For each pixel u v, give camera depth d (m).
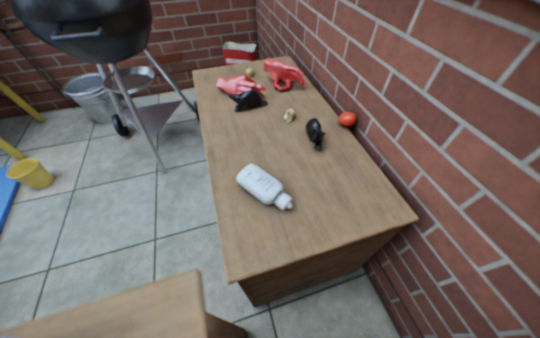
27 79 1.520
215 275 0.956
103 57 0.890
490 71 0.365
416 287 0.669
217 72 1.014
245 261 0.487
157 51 1.618
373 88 0.636
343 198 0.586
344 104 0.802
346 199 0.584
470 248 0.473
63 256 1.014
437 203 0.523
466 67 0.397
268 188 0.551
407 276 0.696
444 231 0.524
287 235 0.524
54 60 1.486
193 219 1.123
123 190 1.239
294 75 0.887
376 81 0.618
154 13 1.454
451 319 0.571
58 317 0.257
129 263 0.991
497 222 0.410
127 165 1.355
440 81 0.446
